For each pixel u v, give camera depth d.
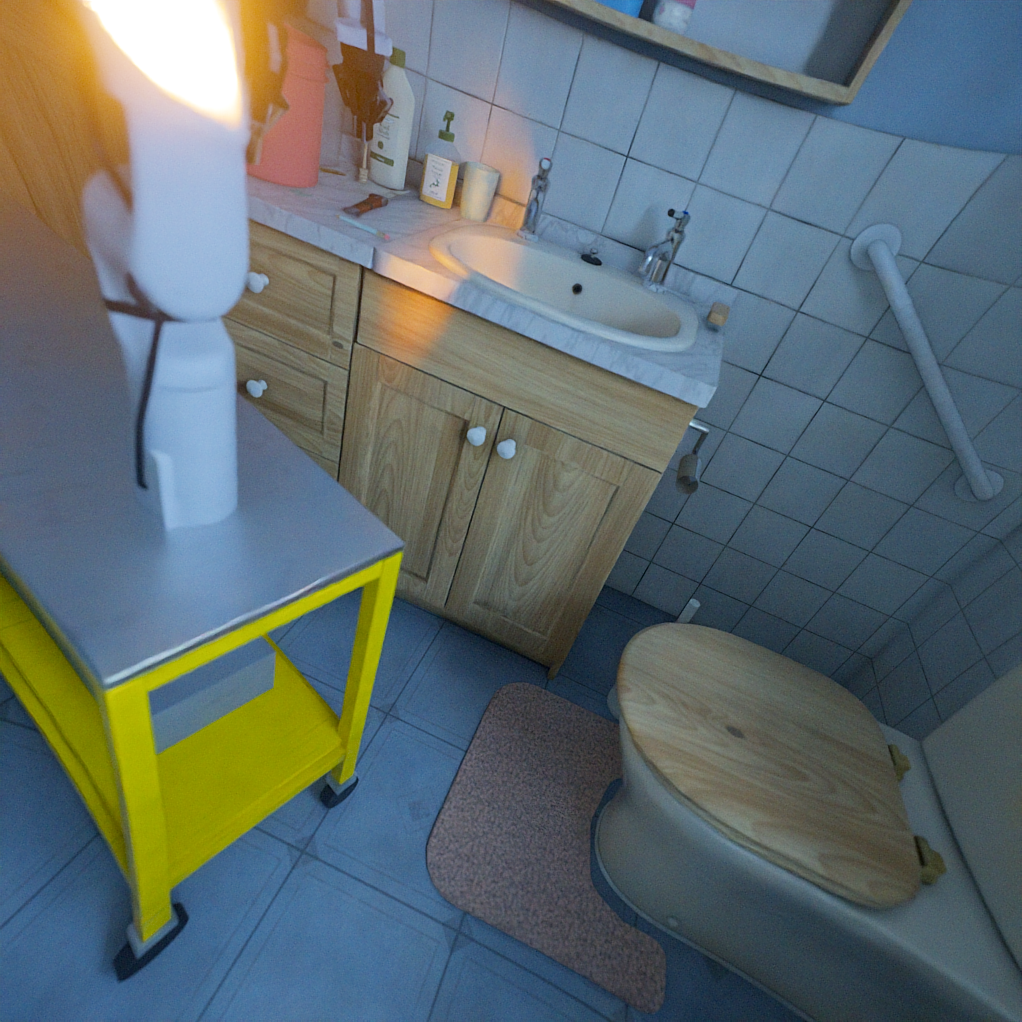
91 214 0.489
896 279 1.115
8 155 1.502
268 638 1.113
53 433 0.711
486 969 0.996
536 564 1.266
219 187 0.467
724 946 1.082
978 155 1.074
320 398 1.217
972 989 0.804
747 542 1.582
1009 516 1.353
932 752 1.037
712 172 1.179
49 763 1.059
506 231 1.252
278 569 0.647
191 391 0.562
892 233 1.138
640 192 1.234
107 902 0.947
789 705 0.985
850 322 1.242
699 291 1.279
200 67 0.425
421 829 1.128
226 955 0.930
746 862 0.836
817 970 1.012
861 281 1.199
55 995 0.888
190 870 0.829
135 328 0.541
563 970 1.026
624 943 1.072
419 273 0.974
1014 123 1.057
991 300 1.161
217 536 0.659
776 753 0.901
